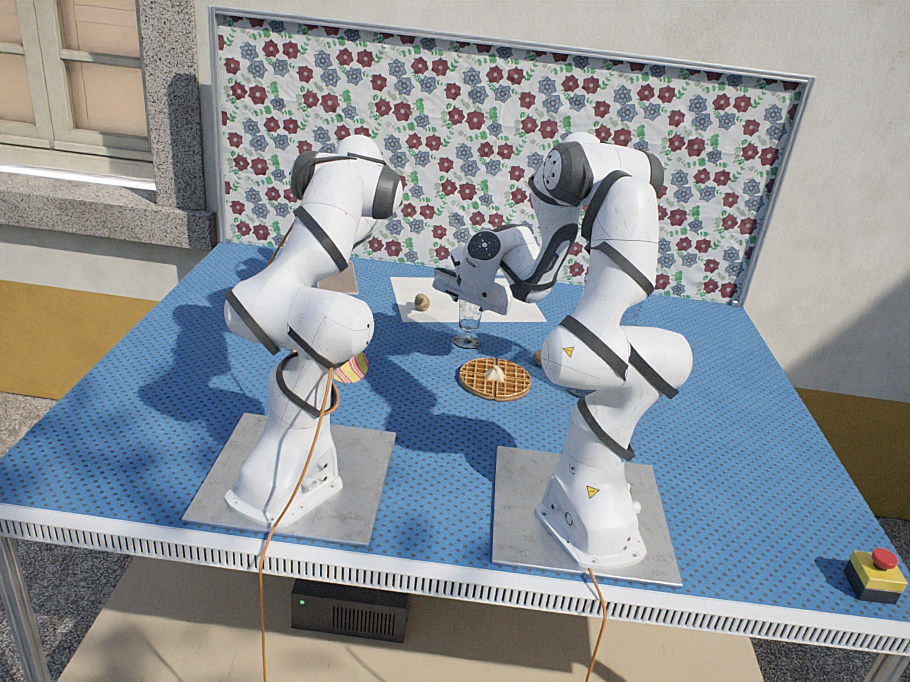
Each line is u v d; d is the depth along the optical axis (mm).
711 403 1776
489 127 2129
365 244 2333
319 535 1243
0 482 1288
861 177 2216
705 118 2070
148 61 2245
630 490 1435
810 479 1542
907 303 2390
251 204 2299
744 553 1322
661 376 1177
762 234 2196
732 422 1710
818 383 2561
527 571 1232
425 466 1452
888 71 2070
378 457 1447
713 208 2190
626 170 1227
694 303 2305
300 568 1219
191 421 1504
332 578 1223
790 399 1832
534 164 2170
